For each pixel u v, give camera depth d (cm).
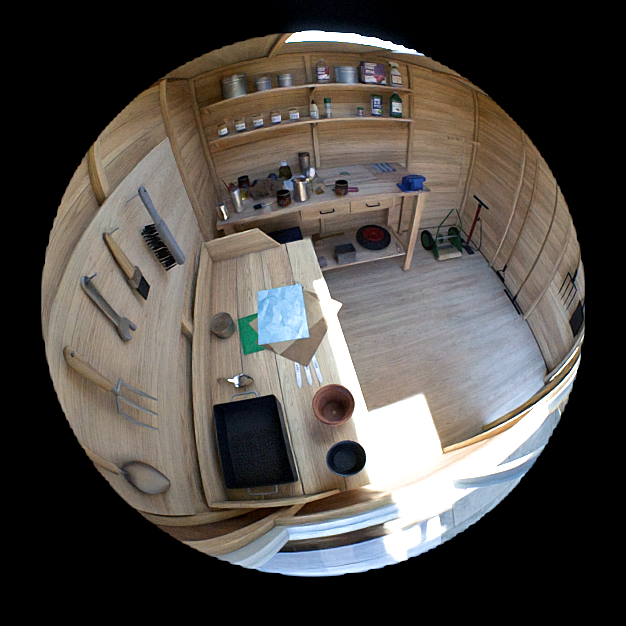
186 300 99.8
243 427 82.1
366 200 167.6
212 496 56.8
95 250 37.0
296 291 116.9
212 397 89.9
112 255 44.1
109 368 36.7
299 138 170.3
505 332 183.4
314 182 173.9
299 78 127.0
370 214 243.9
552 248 129.4
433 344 187.0
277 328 105.7
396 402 163.7
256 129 141.4
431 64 82.1
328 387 78.9
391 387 170.8
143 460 35.5
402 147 188.3
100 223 38.5
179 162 100.1
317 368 94.5
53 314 20.9
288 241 209.8
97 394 30.0
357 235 226.0
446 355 179.9
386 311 209.5
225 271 129.8
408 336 193.7
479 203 205.9
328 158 189.2
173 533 20.8
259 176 189.6
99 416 28.0
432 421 151.4
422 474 82.4
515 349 171.8
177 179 90.6
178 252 67.7
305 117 152.6
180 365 80.5
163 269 72.3
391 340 193.2
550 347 147.5
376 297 218.8
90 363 30.7
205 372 90.8
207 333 104.4
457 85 121.9
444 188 229.8
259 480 69.2
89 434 21.9
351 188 166.1
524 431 43.9
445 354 180.5
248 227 226.5
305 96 141.3
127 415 35.2
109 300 41.5
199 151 144.7
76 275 29.9
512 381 155.5
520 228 168.9
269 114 148.6
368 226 231.6
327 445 77.1
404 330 197.2
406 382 171.6
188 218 102.5
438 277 227.0
